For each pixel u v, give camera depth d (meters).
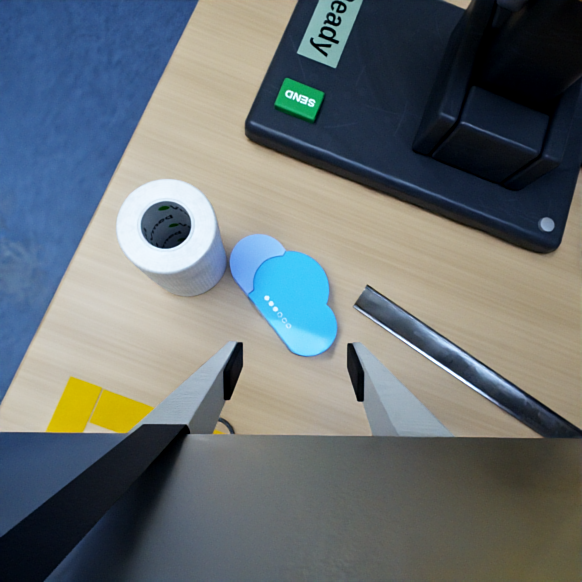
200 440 0.058
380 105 0.286
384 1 0.300
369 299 0.281
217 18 0.308
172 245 0.268
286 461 0.053
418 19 0.300
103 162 1.166
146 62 1.227
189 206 0.206
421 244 0.293
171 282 0.220
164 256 0.200
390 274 0.287
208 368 0.135
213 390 0.122
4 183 1.132
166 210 0.217
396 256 0.290
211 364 0.139
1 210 1.120
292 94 0.275
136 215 0.203
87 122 1.181
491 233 0.291
